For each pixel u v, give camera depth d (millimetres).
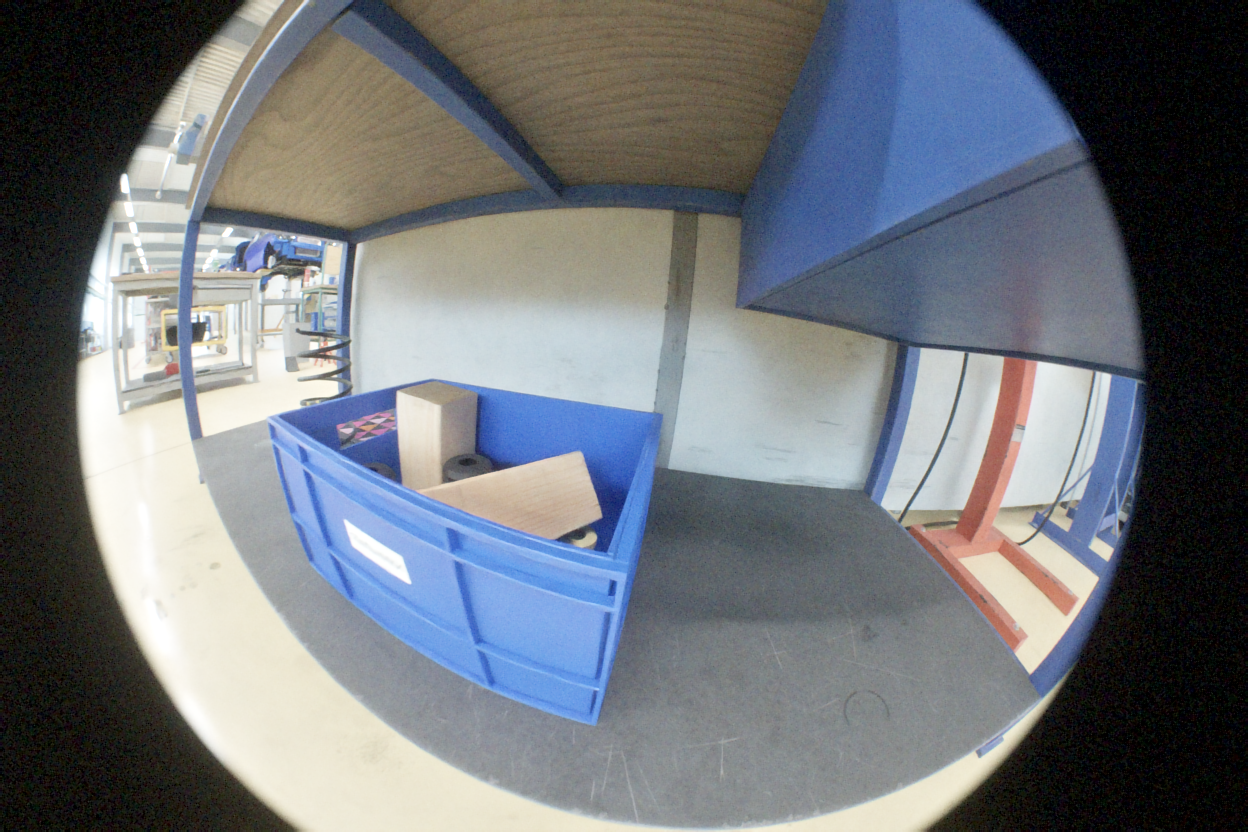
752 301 463
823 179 176
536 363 820
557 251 752
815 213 201
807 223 220
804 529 492
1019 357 192
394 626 210
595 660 148
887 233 112
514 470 302
